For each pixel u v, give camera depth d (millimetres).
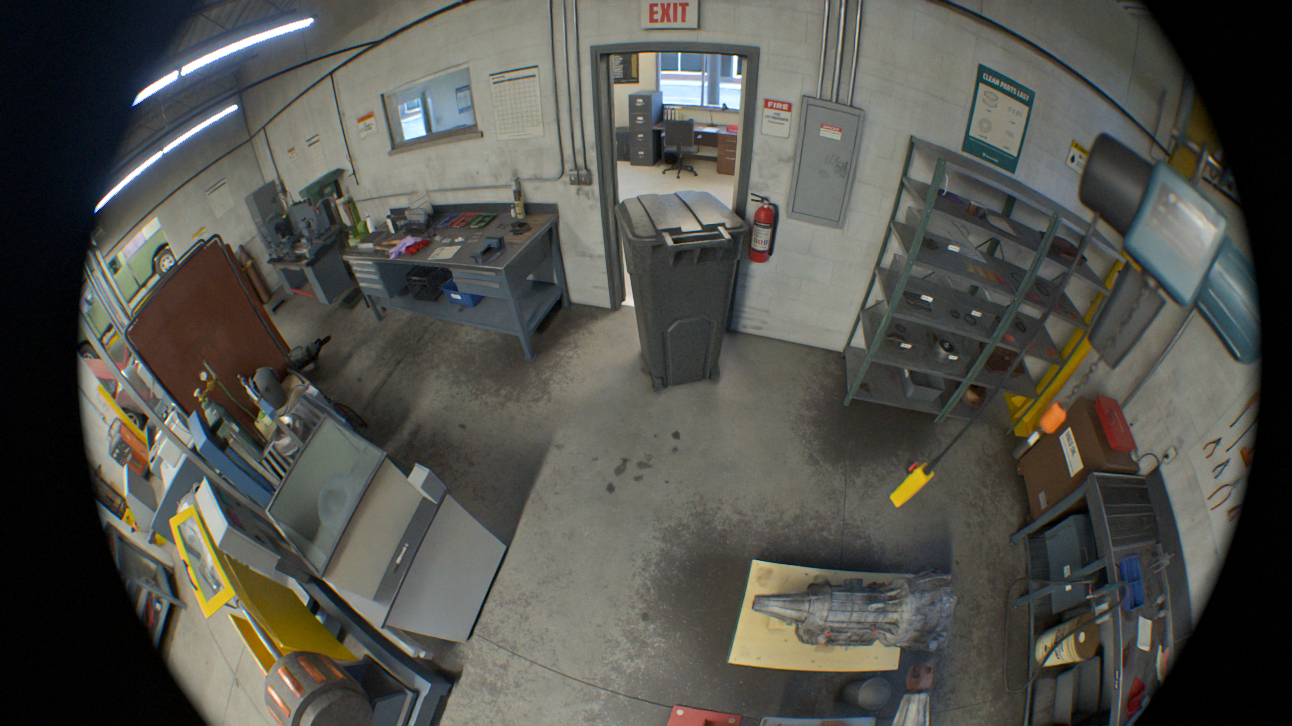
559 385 2725
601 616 1635
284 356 1739
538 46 1798
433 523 1221
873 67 1459
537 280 3305
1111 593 601
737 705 1273
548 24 1672
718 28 1559
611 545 1929
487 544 1632
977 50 1089
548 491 2146
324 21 1432
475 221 2764
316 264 3186
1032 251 1346
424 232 2721
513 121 2240
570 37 1735
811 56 1542
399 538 1101
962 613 1417
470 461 2251
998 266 1806
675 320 2285
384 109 2250
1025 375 2104
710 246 1835
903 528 1903
